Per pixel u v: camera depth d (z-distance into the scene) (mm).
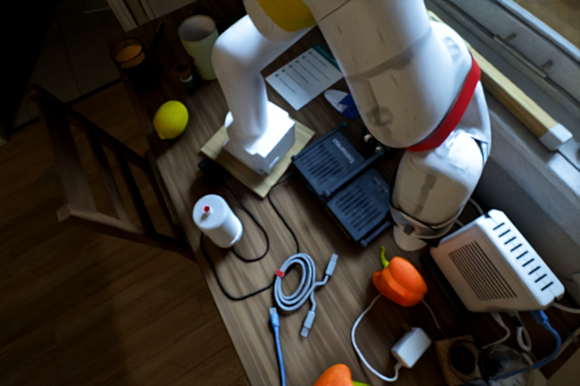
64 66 1932
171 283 1307
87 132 793
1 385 1171
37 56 1991
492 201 600
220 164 668
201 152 696
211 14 859
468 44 497
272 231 606
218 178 623
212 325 1226
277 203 631
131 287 1310
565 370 630
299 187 643
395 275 488
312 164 626
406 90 221
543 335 498
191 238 610
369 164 602
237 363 1162
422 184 273
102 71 1890
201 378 1147
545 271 366
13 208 1512
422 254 568
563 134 413
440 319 519
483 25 527
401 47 208
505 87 455
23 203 1520
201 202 489
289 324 532
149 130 732
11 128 1738
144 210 827
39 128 1724
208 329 1220
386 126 244
